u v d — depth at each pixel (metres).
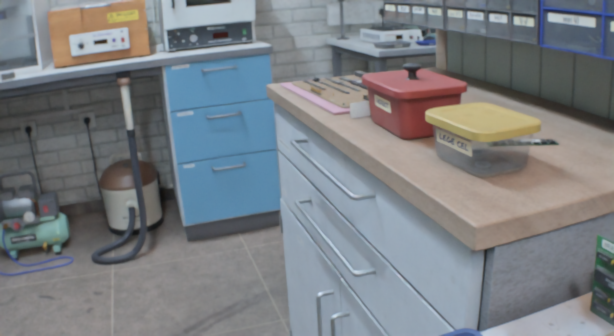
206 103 2.303
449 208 0.579
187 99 2.273
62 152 2.783
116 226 2.606
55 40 2.139
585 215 0.581
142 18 2.229
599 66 0.892
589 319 0.550
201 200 2.420
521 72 1.113
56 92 2.686
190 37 2.335
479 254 0.574
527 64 1.089
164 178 3.003
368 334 0.915
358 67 3.164
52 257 2.407
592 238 0.602
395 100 0.810
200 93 2.283
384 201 0.774
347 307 1.006
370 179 0.813
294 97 1.162
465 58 1.311
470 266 0.575
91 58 2.210
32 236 2.372
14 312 1.956
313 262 1.191
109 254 2.425
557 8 0.772
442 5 1.089
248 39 2.421
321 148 1.018
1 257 2.413
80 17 2.146
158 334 1.830
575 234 0.590
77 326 1.875
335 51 3.014
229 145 2.388
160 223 2.701
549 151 0.734
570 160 0.694
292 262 1.388
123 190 2.523
